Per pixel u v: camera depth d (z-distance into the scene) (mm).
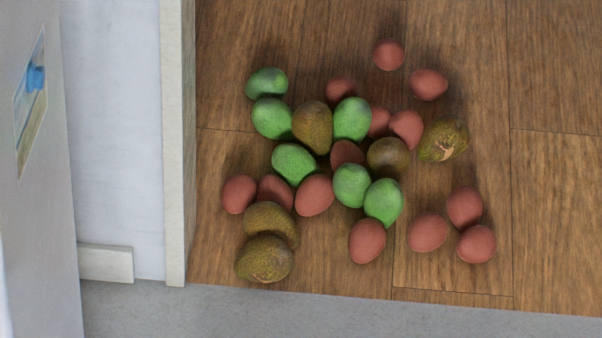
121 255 2428
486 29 2986
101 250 2426
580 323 2447
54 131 1740
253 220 2491
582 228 2602
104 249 2426
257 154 2703
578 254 2557
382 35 2959
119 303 2440
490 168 2701
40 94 1643
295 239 2516
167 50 2157
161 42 2148
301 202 2569
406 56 2915
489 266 2530
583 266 2538
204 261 2514
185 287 2471
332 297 2468
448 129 2654
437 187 2661
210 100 2802
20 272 1617
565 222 2611
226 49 2910
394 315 2445
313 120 2642
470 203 2557
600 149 2748
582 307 2472
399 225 2591
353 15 3000
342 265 2519
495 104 2825
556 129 2782
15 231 1577
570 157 2730
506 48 2946
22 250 1619
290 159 2604
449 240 2570
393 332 2419
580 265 2539
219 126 2752
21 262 1618
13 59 1502
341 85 2742
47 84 1678
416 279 2503
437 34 2968
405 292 2482
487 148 2738
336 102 2756
